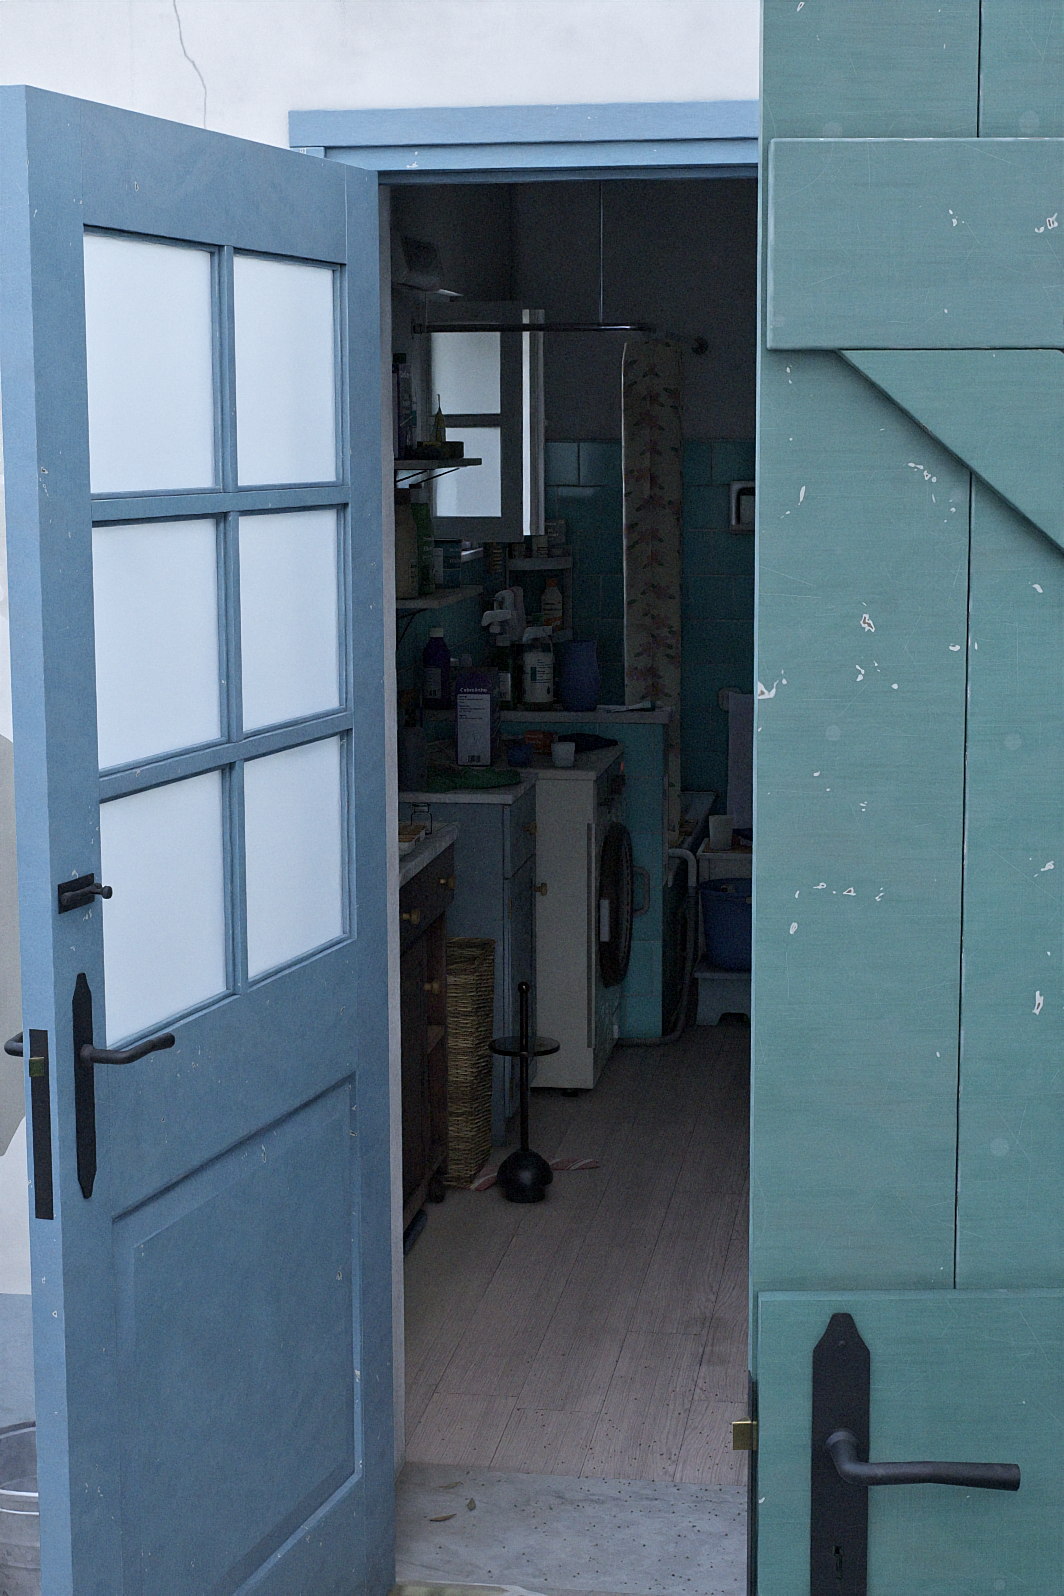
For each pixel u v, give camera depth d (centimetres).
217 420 308.1
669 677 722.9
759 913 168.5
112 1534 291.6
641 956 712.7
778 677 166.2
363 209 344.9
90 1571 286.9
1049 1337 171.2
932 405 162.3
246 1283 324.3
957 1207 171.8
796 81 160.9
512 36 345.8
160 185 289.0
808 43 160.6
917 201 160.3
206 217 300.3
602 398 874.1
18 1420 386.0
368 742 354.6
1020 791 167.7
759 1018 169.5
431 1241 541.1
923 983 169.4
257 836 325.4
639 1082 672.4
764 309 162.8
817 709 166.6
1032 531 165.3
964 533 165.2
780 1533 172.8
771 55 160.6
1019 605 165.9
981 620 166.0
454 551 675.7
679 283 864.7
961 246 160.8
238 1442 324.0
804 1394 171.4
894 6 160.4
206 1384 314.4
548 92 346.2
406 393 634.1
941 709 166.8
